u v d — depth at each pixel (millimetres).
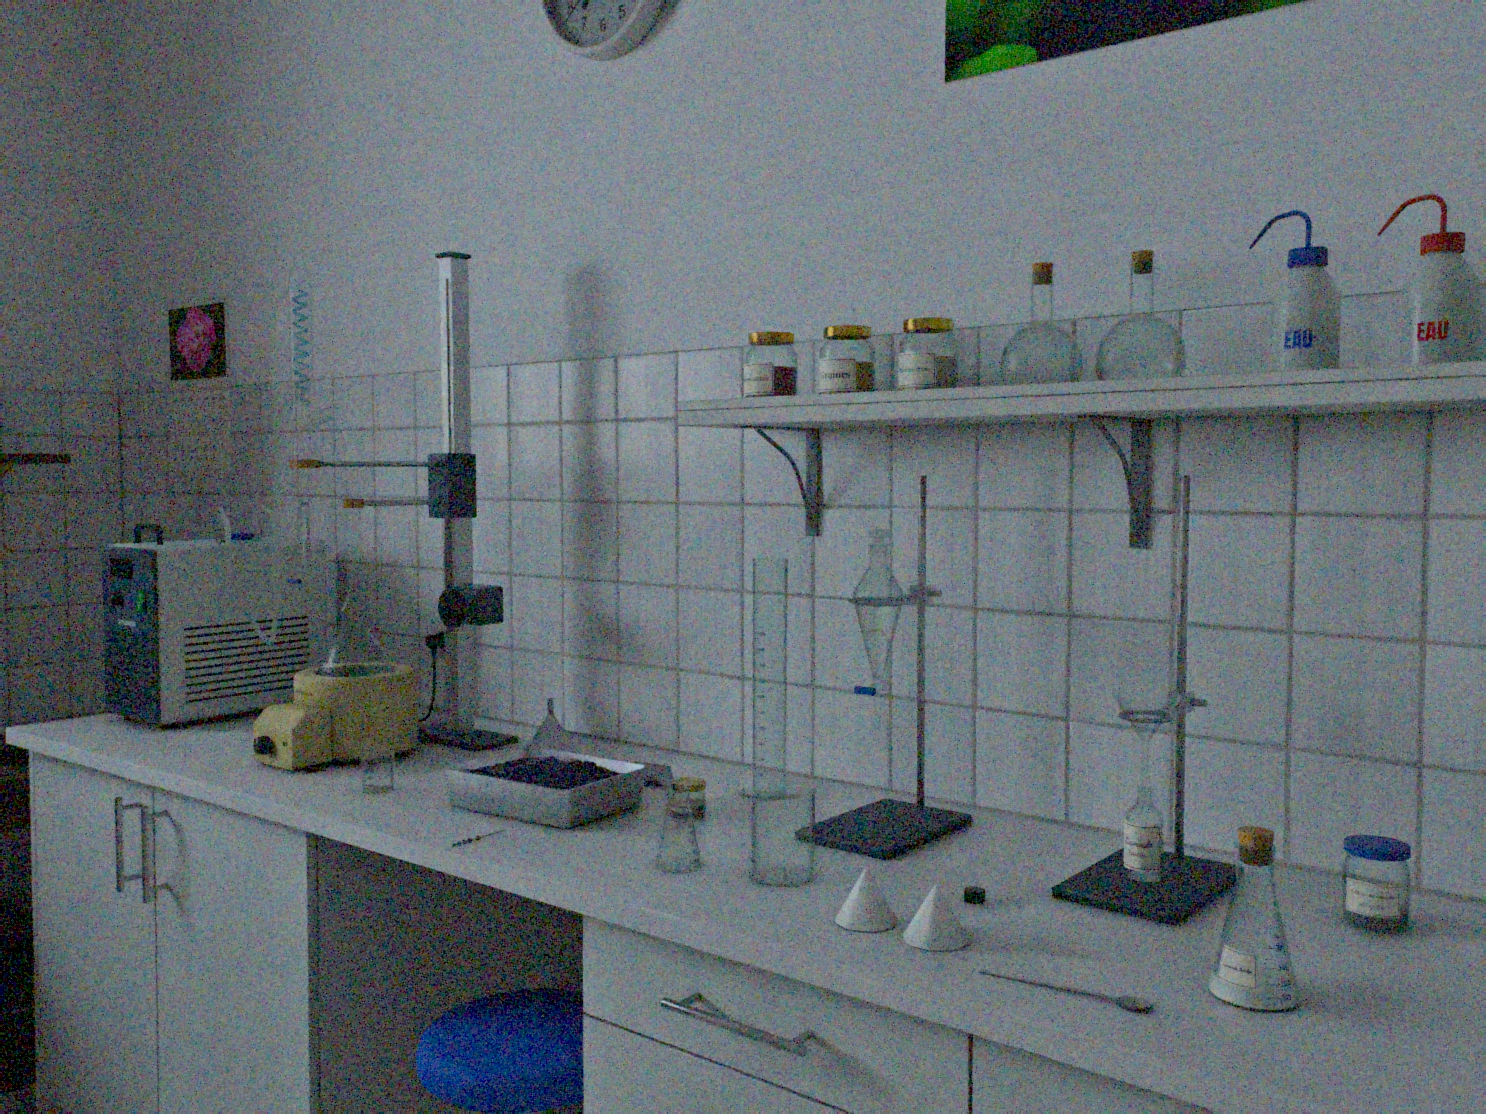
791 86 2098
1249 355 1666
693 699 2294
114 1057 2429
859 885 1439
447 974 2224
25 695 3404
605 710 2435
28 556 3397
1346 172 1586
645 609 2358
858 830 1766
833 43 2044
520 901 2347
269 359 3092
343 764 2235
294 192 2993
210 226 3226
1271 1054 1127
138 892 2346
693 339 2255
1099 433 1796
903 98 1968
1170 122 1716
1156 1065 1118
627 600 2385
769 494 2165
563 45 2355
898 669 2021
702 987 1498
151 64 3362
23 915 3082
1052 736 1862
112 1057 2434
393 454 2809
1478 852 1532
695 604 2281
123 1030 2403
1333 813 1629
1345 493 1602
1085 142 1791
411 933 2162
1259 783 1684
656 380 2314
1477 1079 1087
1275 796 1672
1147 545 1761
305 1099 2032
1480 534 1514
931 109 1939
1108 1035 1162
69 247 3450
